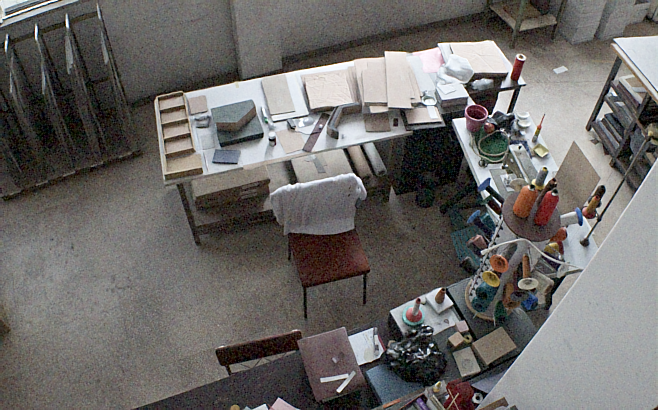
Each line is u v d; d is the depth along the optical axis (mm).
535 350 1557
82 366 3202
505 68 3672
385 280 3635
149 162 4211
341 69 3721
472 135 3323
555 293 3582
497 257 1993
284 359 2510
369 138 3345
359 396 2409
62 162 4085
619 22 5222
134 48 4141
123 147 4182
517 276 2092
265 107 3493
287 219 3189
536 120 4574
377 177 3869
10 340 3270
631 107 3875
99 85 4249
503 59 3857
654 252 998
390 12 4946
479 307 2325
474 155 3284
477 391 2363
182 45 4320
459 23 5392
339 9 4694
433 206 4004
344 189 3164
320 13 4647
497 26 5392
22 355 3214
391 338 2582
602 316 1214
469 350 2475
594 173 2726
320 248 3241
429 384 2386
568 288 3605
